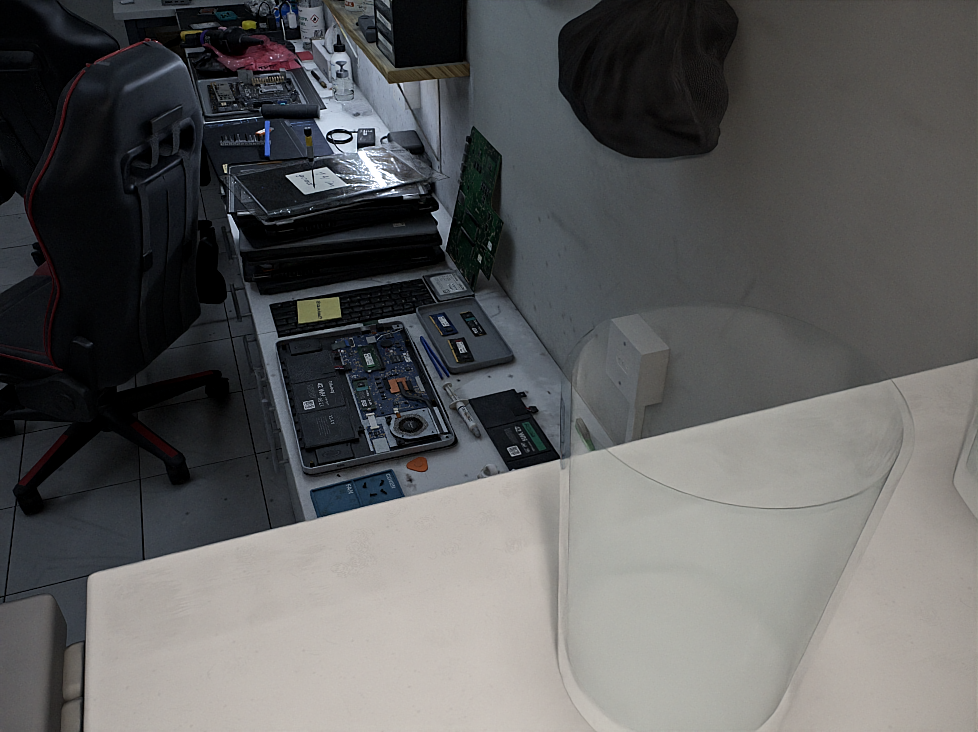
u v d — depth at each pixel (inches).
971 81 22.92
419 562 11.49
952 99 23.59
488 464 45.85
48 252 68.05
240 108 93.28
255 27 118.01
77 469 90.26
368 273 64.69
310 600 10.97
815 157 29.20
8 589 77.49
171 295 80.80
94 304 71.97
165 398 94.44
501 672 10.15
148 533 83.10
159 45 68.37
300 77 103.00
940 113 24.05
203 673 10.10
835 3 26.99
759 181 32.35
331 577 11.27
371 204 62.43
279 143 83.71
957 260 24.47
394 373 54.42
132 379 103.00
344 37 102.24
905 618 10.84
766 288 33.22
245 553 11.59
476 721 9.64
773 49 30.17
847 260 28.69
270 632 10.57
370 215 62.36
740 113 32.65
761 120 31.55
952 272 24.71
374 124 90.88
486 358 56.37
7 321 83.14
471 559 11.54
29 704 9.87
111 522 84.21
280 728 9.54
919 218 25.47
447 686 9.99
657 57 30.59
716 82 30.79
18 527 83.56
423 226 63.68
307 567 11.40
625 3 31.92
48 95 93.72
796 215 30.71
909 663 10.31
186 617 10.74
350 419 50.49
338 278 63.97
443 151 71.65
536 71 50.25
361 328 58.07
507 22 53.04
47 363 75.54
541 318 57.44
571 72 33.16
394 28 58.47
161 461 91.38
